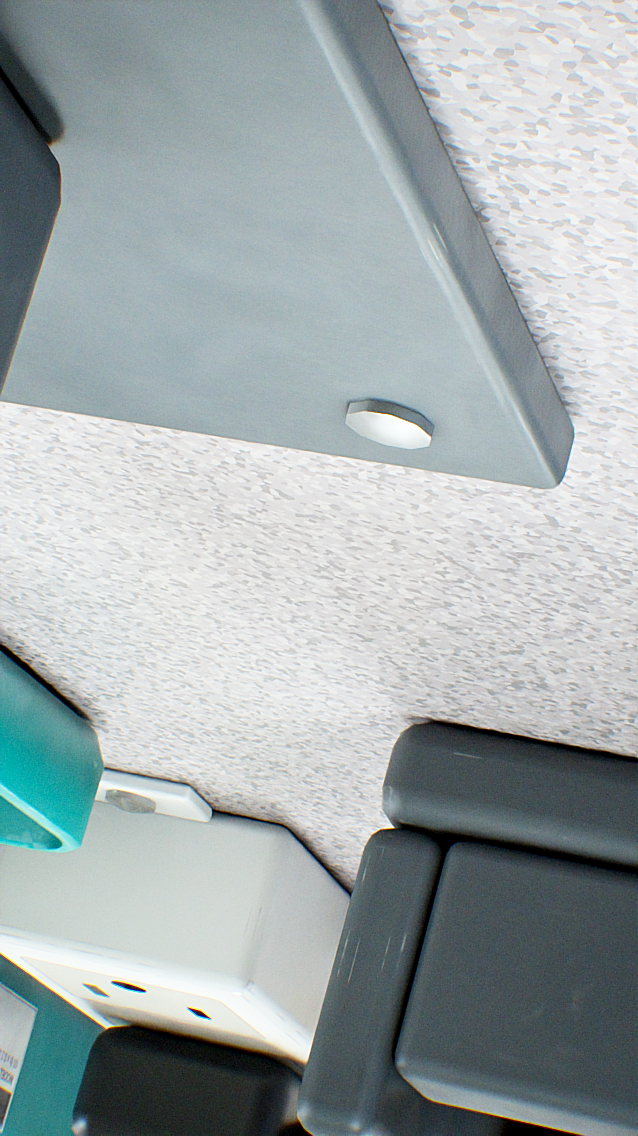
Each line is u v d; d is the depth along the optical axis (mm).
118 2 247
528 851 445
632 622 387
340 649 433
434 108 268
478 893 441
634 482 341
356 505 373
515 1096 431
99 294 307
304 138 261
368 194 268
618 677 411
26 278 269
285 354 309
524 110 264
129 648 462
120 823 551
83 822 505
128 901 545
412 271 281
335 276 287
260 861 542
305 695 461
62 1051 734
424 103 265
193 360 317
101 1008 591
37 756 487
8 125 261
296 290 293
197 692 476
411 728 454
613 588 377
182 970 539
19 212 265
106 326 315
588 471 341
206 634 444
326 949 572
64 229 294
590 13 245
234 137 265
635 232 281
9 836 517
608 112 260
